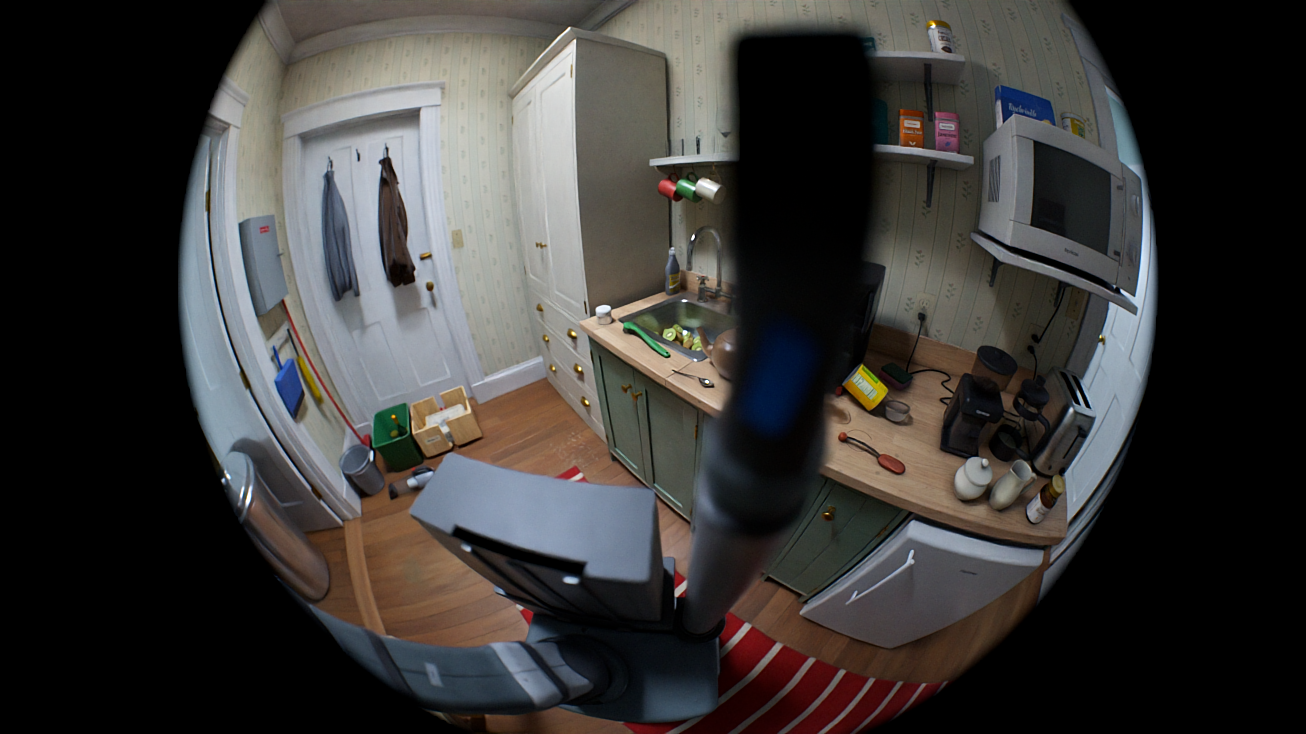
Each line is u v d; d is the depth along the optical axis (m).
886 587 0.329
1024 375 0.434
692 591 0.149
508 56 1.430
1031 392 0.275
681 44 1.141
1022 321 0.462
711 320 1.260
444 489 0.192
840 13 0.634
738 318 0.072
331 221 0.912
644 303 1.334
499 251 1.783
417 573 0.560
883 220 0.788
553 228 1.349
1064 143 0.139
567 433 1.652
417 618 0.333
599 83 1.023
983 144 0.447
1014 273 0.475
